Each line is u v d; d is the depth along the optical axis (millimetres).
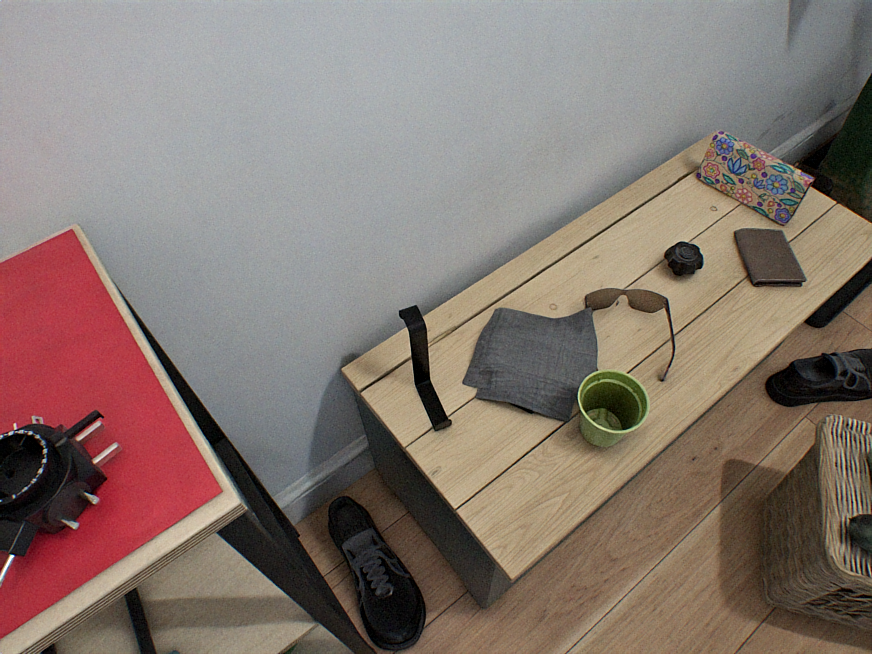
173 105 523
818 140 1856
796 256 1031
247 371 835
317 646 977
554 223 1128
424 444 844
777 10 1137
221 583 698
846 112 1856
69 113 473
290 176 659
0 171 467
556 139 946
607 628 1109
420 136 748
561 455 830
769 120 1507
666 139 1198
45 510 334
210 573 705
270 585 696
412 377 908
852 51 1571
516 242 1083
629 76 960
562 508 786
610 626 1110
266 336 812
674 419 857
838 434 977
